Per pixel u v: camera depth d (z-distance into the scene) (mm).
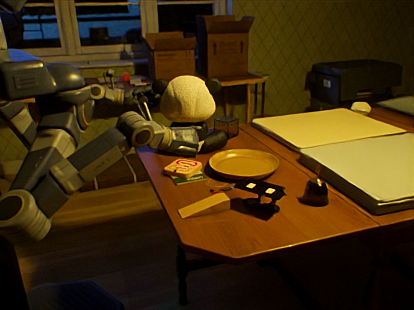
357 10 3634
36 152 840
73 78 895
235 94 3541
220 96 3500
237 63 2946
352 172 1174
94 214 2532
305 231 966
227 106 3452
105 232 2330
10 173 3138
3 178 3088
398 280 1893
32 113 3041
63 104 908
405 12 3812
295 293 1645
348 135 1550
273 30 3436
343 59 3779
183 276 1693
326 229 973
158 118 3385
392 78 3193
